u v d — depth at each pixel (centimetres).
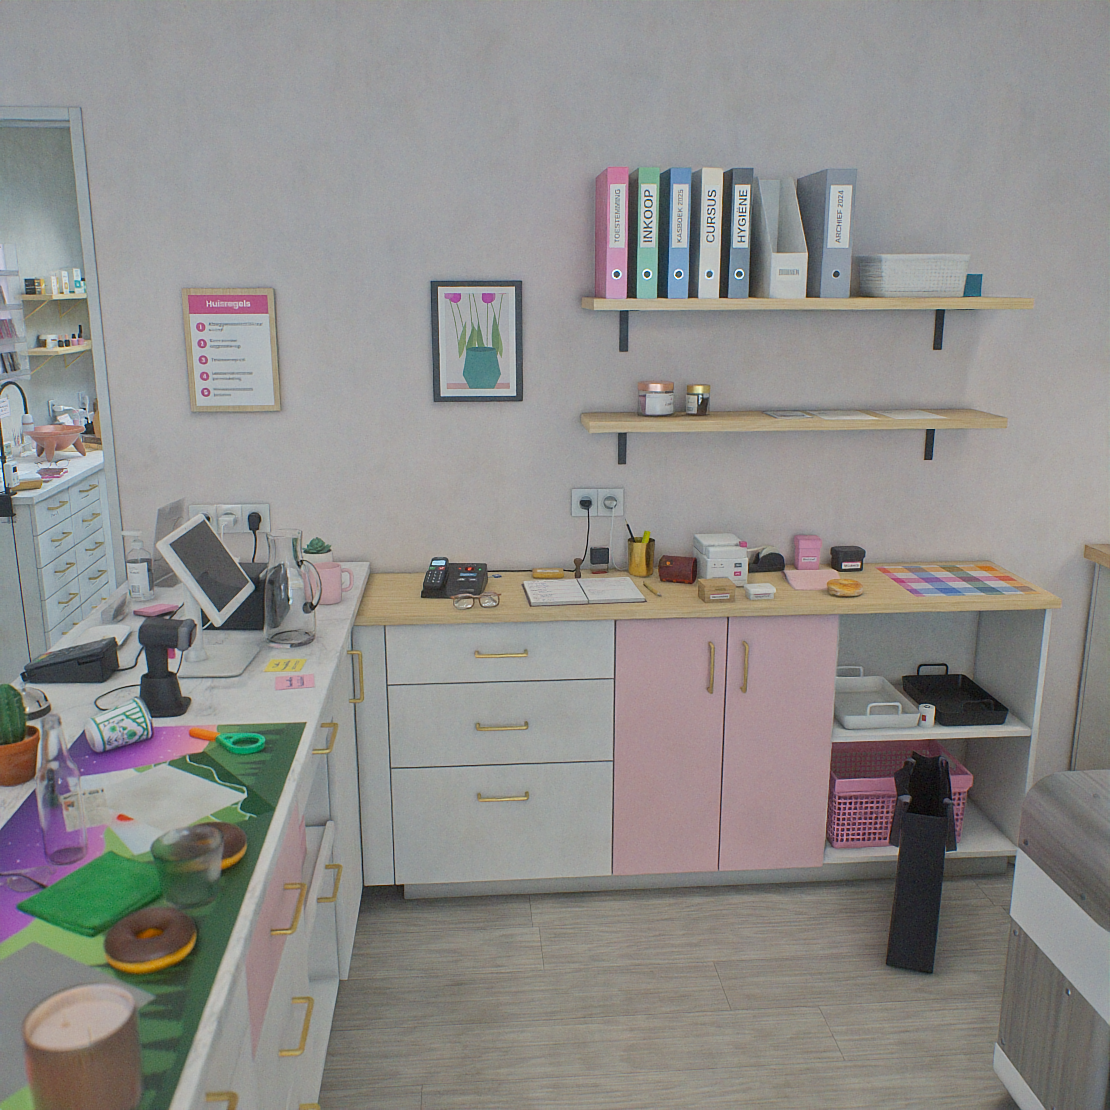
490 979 272.8
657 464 318.0
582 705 290.9
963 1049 247.8
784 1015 259.3
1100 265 314.2
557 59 289.6
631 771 296.7
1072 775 214.7
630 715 292.7
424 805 294.3
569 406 312.0
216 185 290.5
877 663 337.4
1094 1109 198.0
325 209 294.1
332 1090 235.5
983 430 323.3
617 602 289.1
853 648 335.6
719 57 292.6
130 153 287.0
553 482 316.9
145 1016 120.8
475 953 283.3
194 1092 110.1
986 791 333.3
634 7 288.0
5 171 513.1
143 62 282.0
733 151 298.7
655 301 277.2
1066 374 321.1
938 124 301.2
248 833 160.7
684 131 296.5
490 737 291.1
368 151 291.4
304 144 289.8
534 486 316.8
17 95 281.6
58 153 581.1
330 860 249.6
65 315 586.6
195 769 181.6
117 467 306.2
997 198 307.3
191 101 285.1
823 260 278.6
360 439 309.6
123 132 285.6
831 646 292.4
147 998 123.7
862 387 317.3
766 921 297.3
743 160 299.5
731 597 289.9
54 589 433.7
